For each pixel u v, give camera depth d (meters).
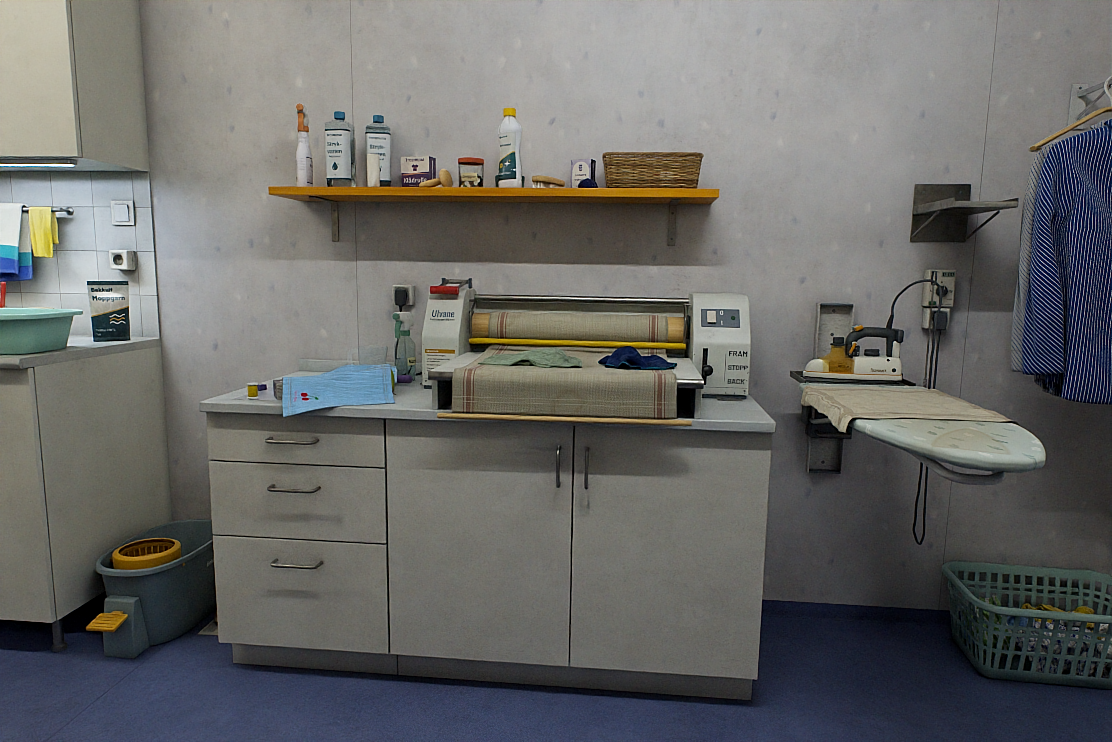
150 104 2.470
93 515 2.287
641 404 1.792
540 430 1.893
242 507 2.010
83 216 2.543
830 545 2.455
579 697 2.017
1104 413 2.306
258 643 2.066
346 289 2.495
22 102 2.171
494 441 1.910
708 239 2.350
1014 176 2.232
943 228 2.269
